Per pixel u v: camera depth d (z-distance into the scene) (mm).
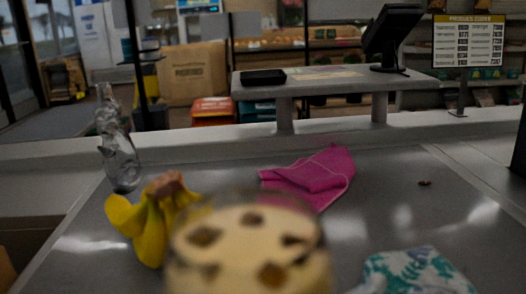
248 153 786
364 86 681
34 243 593
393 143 784
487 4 2080
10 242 590
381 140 793
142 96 2807
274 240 206
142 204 374
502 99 2489
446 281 369
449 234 452
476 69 2229
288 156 751
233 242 207
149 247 368
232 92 673
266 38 4676
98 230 519
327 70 835
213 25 2584
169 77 4538
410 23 715
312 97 3199
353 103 3223
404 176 626
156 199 348
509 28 2280
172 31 7360
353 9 2645
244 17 2574
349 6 2635
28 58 5028
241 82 701
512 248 408
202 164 740
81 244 485
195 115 2925
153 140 804
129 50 2751
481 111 864
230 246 203
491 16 749
